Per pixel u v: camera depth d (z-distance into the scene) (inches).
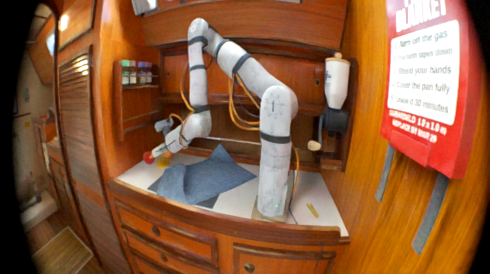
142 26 25.64
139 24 24.92
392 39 8.72
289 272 18.77
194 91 21.97
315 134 39.77
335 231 16.25
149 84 28.63
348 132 20.11
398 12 7.43
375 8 12.47
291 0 20.80
